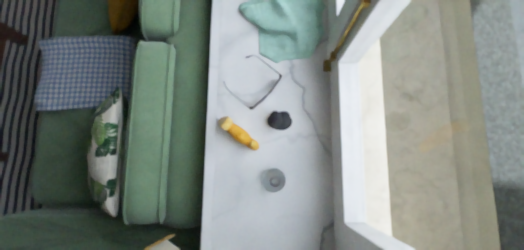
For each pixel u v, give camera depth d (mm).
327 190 753
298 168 763
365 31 532
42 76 1238
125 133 878
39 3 1775
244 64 815
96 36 1237
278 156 769
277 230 735
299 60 817
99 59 1234
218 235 733
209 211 744
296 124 784
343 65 682
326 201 748
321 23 834
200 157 853
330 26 775
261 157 768
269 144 775
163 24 888
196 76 892
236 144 775
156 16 881
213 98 798
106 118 862
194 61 900
